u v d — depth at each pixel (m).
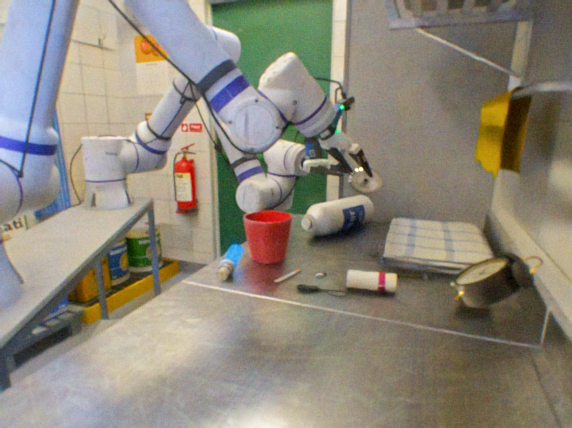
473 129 1.014
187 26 0.621
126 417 0.367
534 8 0.765
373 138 1.120
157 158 1.597
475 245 0.821
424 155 1.077
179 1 0.621
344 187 1.188
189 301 0.614
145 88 2.782
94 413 0.372
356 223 1.038
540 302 0.504
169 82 2.693
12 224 2.025
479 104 0.995
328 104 0.824
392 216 1.152
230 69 0.647
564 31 0.568
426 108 1.047
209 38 0.641
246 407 0.383
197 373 0.435
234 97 0.653
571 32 0.537
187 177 2.649
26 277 0.808
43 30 0.717
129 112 2.890
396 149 1.102
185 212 2.685
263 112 0.640
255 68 2.505
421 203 1.111
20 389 0.403
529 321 0.542
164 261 3.012
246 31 2.470
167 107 1.436
